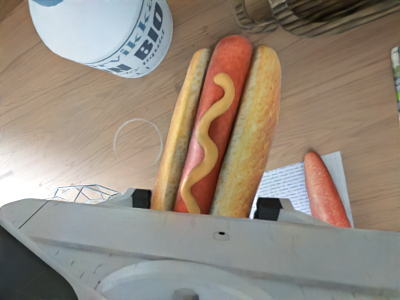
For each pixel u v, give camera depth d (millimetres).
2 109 533
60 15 219
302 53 335
